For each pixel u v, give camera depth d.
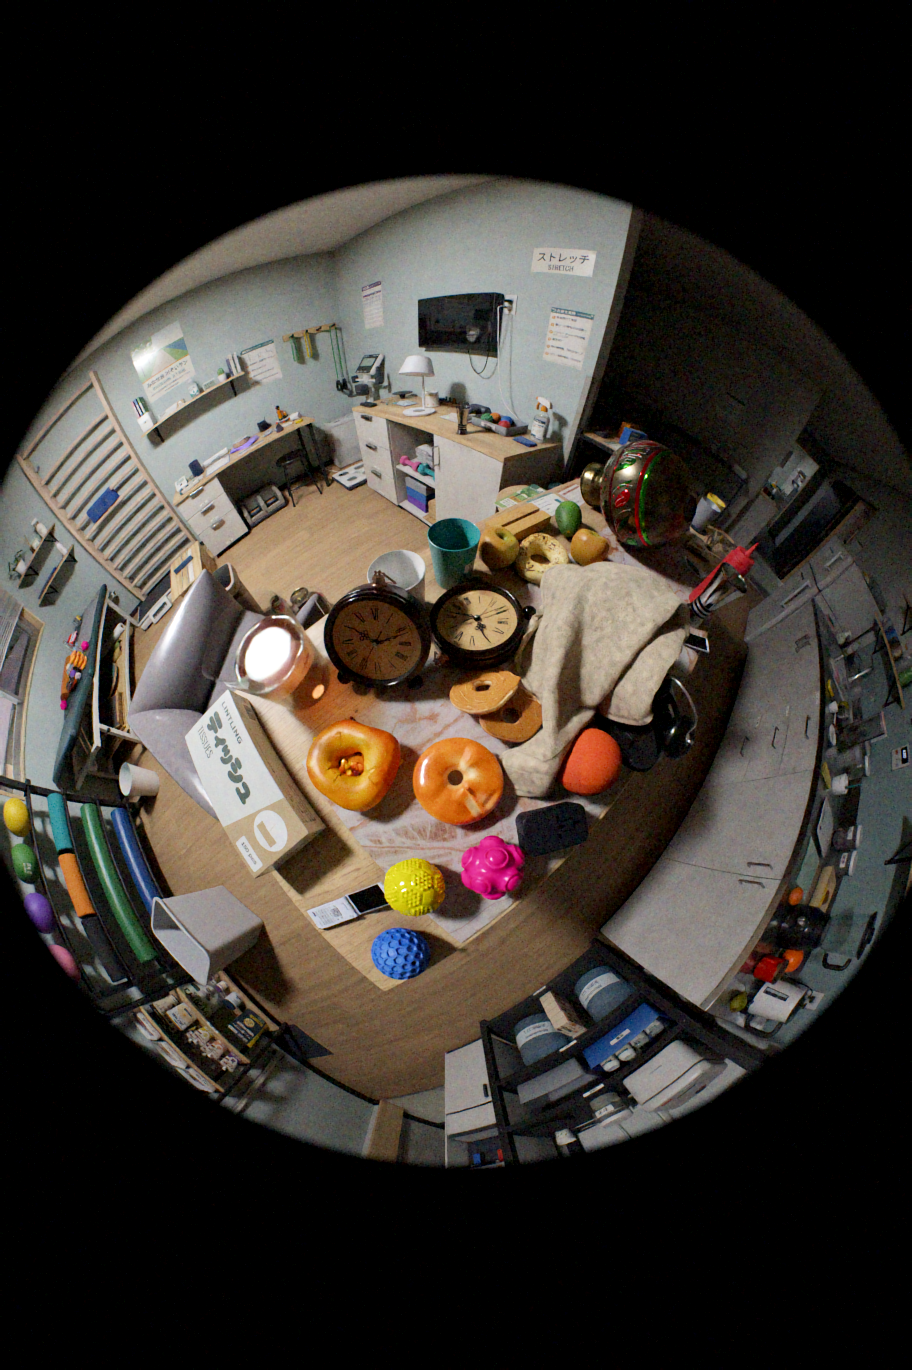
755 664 1.275
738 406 0.860
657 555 0.503
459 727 0.345
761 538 2.593
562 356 0.629
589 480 0.480
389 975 0.170
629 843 1.078
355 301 0.690
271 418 1.401
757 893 0.348
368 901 0.247
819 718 0.505
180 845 0.884
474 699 0.320
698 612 0.403
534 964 0.826
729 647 1.576
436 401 1.165
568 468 1.106
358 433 1.442
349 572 1.630
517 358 0.756
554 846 0.258
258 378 0.988
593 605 0.265
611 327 0.398
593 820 0.302
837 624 0.689
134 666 1.292
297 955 0.757
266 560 1.683
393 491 1.702
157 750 0.481
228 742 0.271
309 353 1.068
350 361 1.322
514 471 1.004
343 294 0.626
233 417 1.132
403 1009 0.676
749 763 0.847
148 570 1.364
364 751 0.293
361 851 0.281
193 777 0.481
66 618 0.674
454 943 0.237
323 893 0.252
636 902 0.823
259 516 1.808
